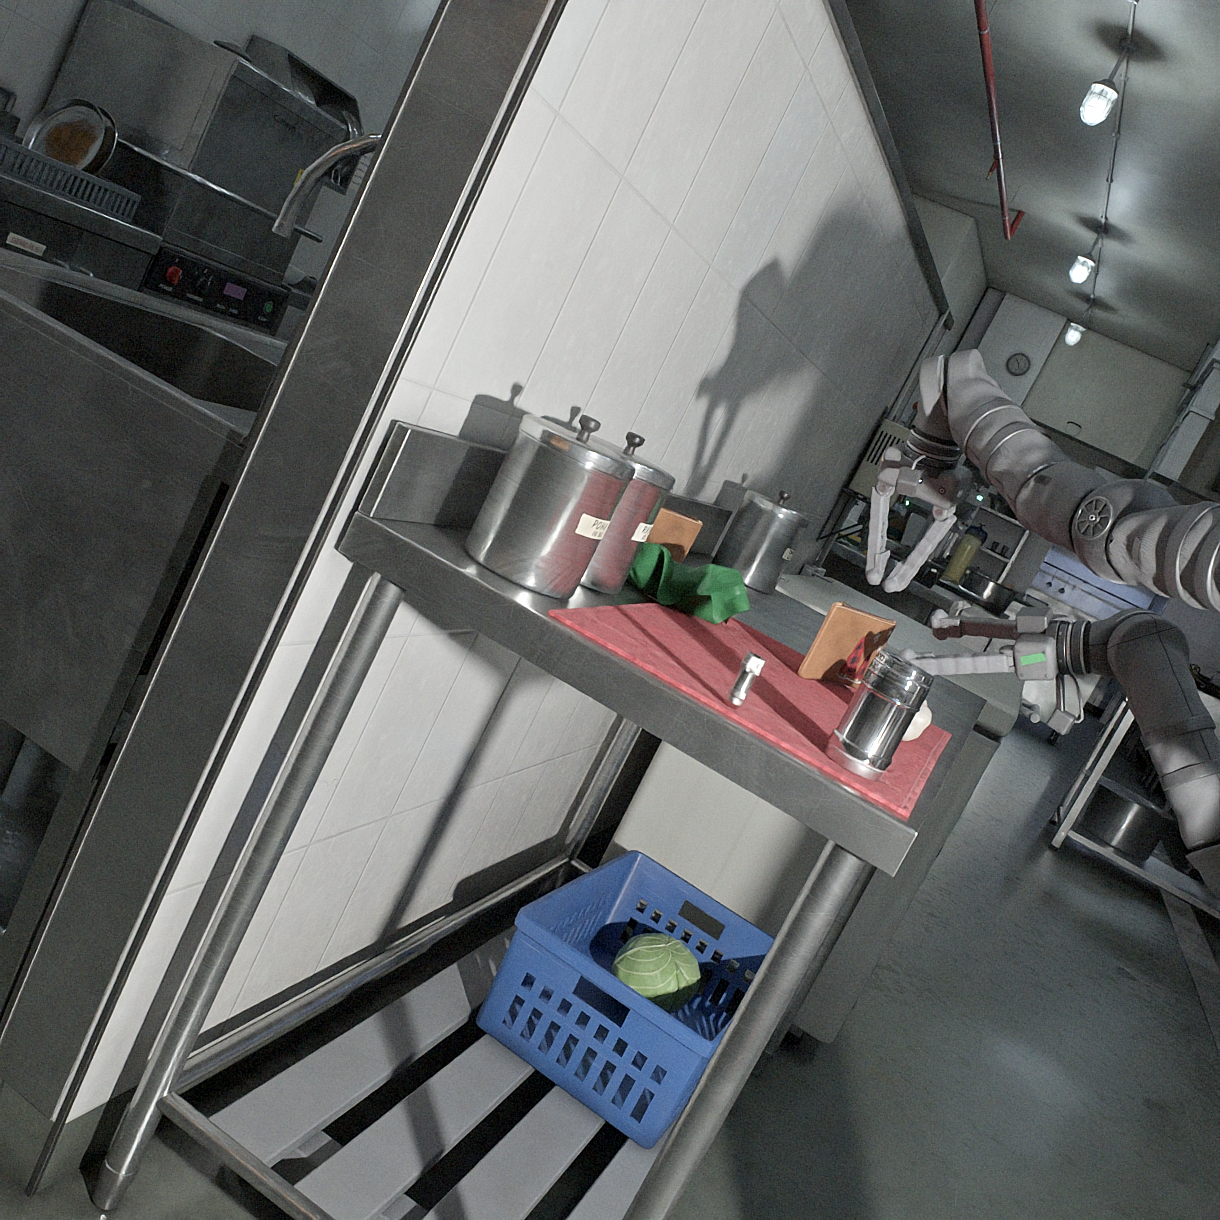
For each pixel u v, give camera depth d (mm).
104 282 1952
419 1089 1710
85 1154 1428
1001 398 1343
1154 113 6088
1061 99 6509
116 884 1309
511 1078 1838
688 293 1765
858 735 1129
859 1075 2635
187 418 1305
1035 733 10289
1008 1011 3459
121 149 3855
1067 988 3923
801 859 2522
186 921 1371
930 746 1481
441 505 1351
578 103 1249
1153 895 6038
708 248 1748
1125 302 9967
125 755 1304
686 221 1633
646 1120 1820
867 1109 2504
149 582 1329
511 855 2396
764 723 1158
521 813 2315
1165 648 1363
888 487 1495
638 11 1263
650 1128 1818
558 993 1872
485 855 2244
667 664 1209
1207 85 5491
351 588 1326
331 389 1218
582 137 1289
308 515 1228
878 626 1593
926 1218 2205
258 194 4072
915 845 2446
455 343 1266
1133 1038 3748
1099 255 8977
